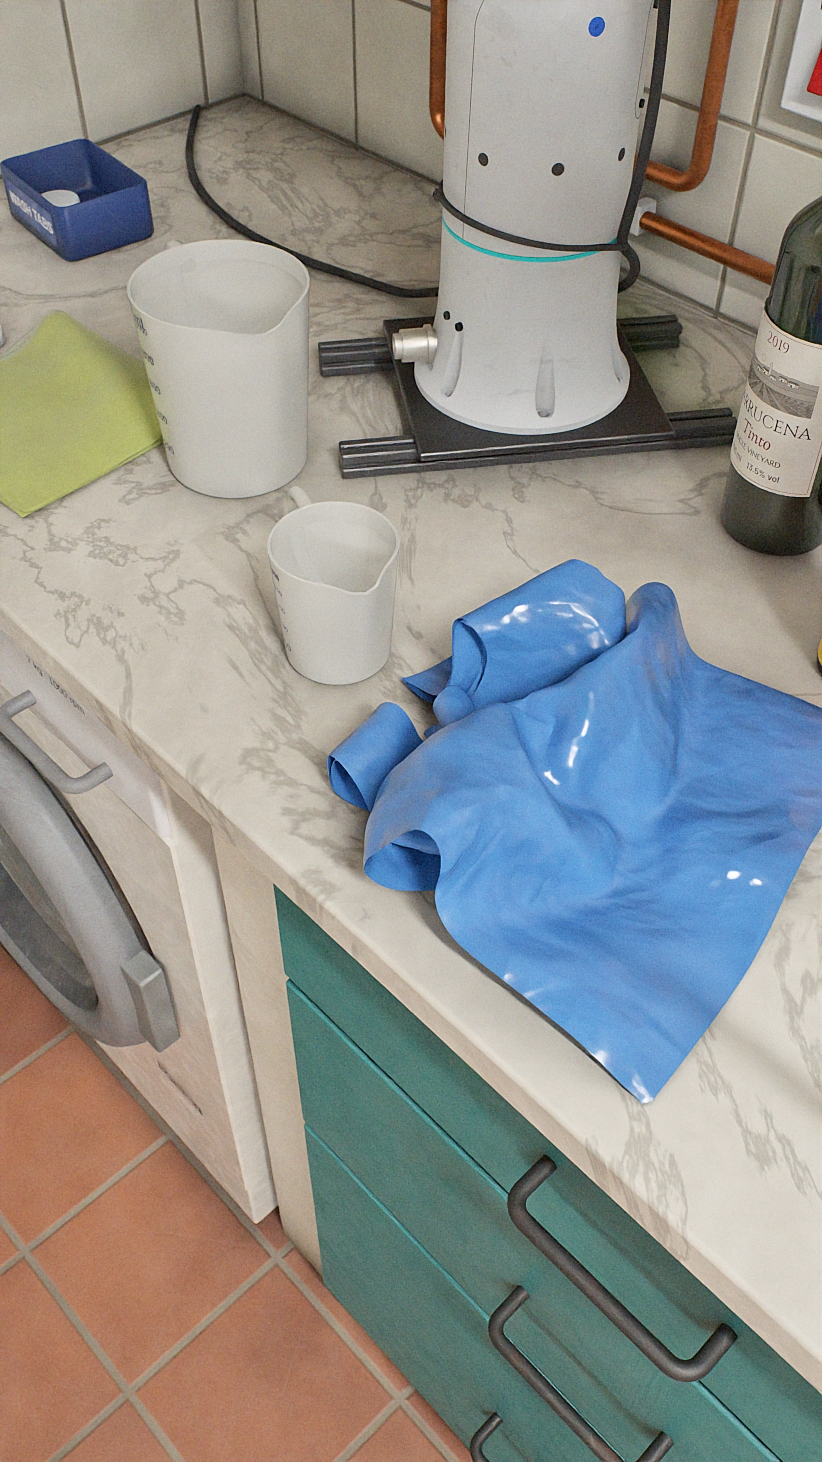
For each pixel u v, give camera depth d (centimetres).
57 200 115.1
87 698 76.9
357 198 119.9
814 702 75.4
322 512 74.5
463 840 58.7
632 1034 58.8
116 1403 131.3
